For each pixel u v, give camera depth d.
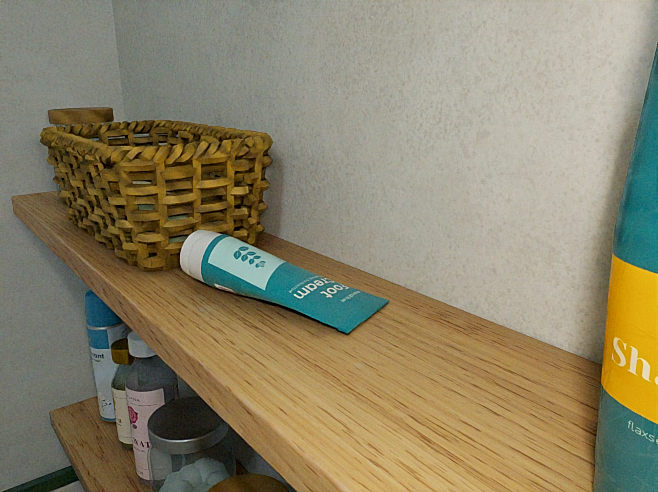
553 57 0.267
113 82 0.744
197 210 0.408
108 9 0.721
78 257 0.453
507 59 0.287
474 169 0.316
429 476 0.200
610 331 0.169
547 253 0.289
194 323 0.326
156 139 0.595
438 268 0.352
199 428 0.517
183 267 0.372
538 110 0.278
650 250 0.150
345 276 0.397
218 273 0.354
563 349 0.292
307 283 0.342
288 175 0.468
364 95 0.377
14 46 0.669
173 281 0.392
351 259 0.421
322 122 0.418
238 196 0.424
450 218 0.336
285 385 0.259
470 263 0.331
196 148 0.392
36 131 0.703
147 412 0.590
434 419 0.232
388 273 0.390
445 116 0.325
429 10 0.321
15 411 0.759
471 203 0.322
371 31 0.360
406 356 0.284
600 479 0.181
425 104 0.336
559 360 0.278
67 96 0.715
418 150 0.347
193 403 0.557
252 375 0.268
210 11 0.522
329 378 0.265
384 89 0.361
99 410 0.743
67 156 0.458
